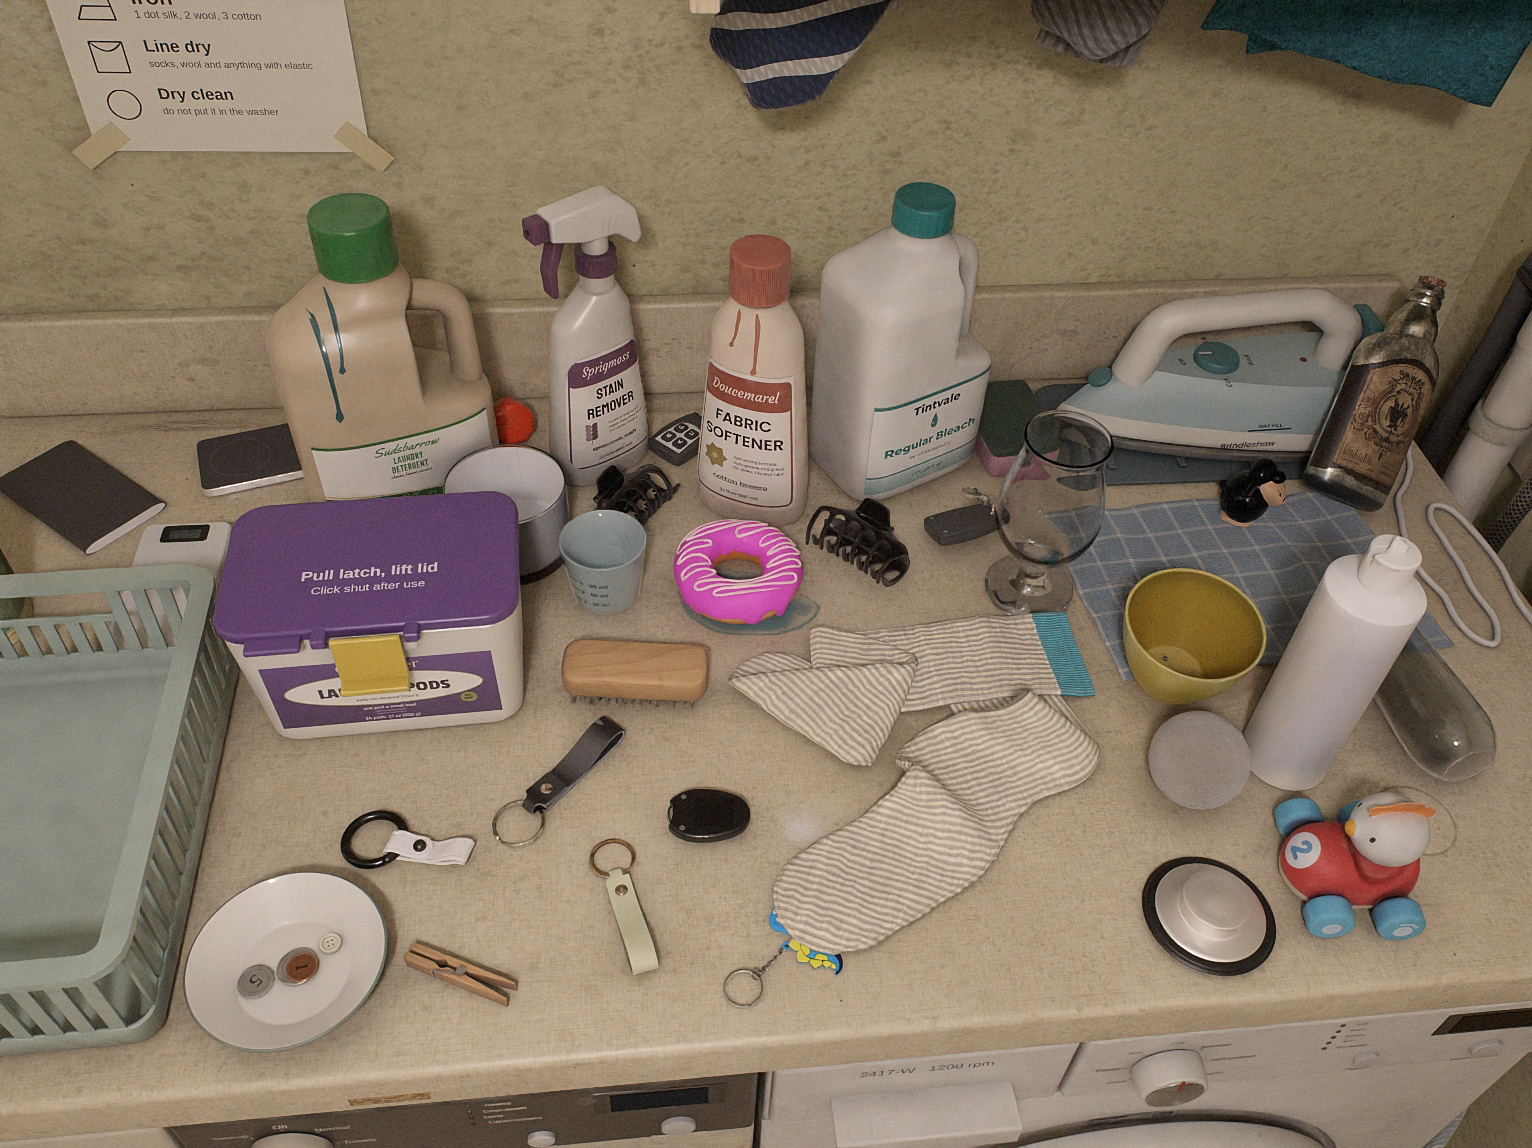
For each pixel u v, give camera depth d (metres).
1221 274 1.182
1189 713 0.873
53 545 1.024
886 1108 0.883
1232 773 0.845
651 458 1.126
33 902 0.803
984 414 1.136
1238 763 0.847
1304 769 0.881
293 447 1.104
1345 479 1.064
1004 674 0.952
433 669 0.855
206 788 0.847
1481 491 1.146
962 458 1.118
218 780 0.875
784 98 0.866
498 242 1.076
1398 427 1.068
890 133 1.043
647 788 0.884
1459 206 1.156
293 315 0.923
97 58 0.930
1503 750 0.936
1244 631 0.935
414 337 1.113
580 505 1.080
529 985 0.780
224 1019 0.740
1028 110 1.042
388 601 0.826
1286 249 1.169
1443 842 0.878
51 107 0.954
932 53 0.998
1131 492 1.119
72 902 0.804
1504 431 1.093
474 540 0.868
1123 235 1.139
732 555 1.025
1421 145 1.106
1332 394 1.106
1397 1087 1.009
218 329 1.086
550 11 0.943
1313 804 0.861
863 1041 0.773
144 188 1.008
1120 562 1.056
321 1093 0.743
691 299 1.124
